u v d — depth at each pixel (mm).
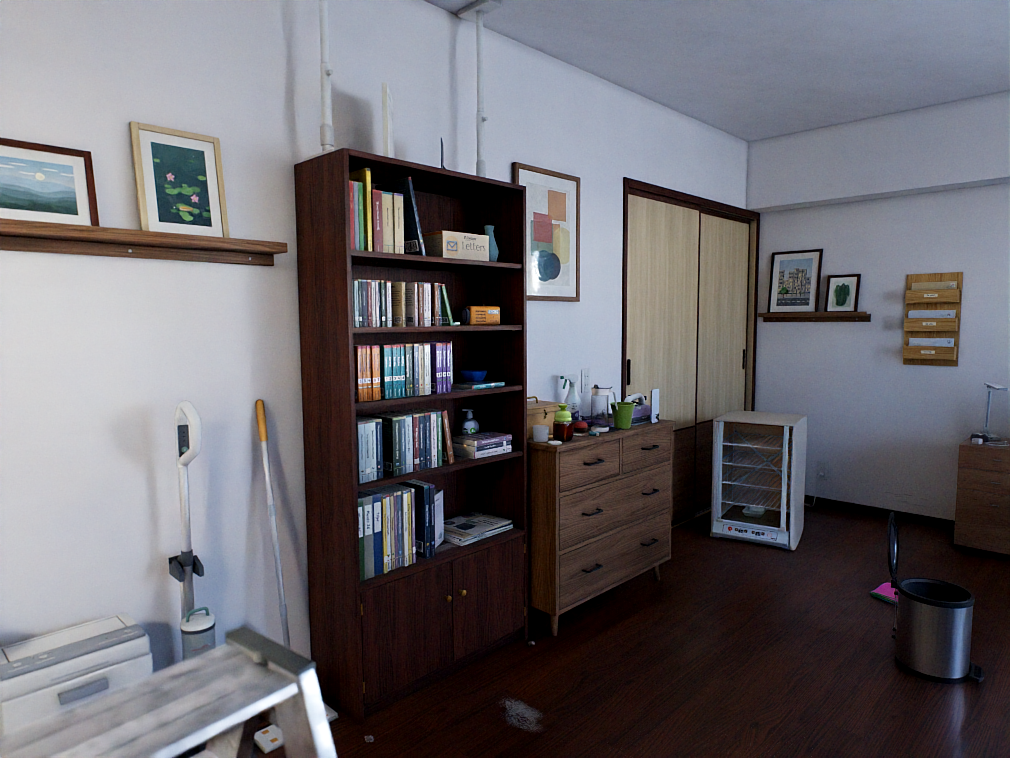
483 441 2478
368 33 2331
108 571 1837
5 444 1653
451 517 2727
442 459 2383
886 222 4145
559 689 2301
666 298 3891
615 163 3433
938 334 3983
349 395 2009
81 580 1791
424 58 2513
